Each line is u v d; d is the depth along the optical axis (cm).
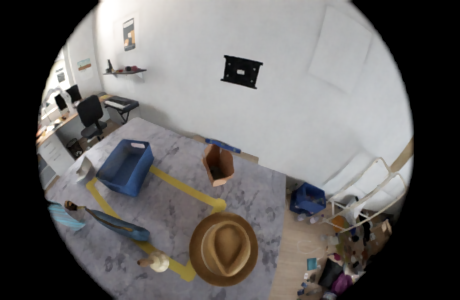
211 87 107.0
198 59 93.2
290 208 133.7
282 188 59.4
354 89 59.7
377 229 71.8
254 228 42.7
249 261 32.2
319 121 88.9
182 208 45.1
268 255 34.2
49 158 63.7
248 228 41.8
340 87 65.2
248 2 52.5
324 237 98.9
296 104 89.3
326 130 90.4
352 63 49.9
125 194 42.4
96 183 41.1
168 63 103.1
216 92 108.6
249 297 21.7
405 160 48.8
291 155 121.5
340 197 130.0
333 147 96.1
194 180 56.4
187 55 93.2
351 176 103.8
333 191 128.6
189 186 53.5
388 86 38.8
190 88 114.5
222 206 48.7
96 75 145.3
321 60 61.0
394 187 72.9
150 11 67.7
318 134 96.0
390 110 46.6
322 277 60.9
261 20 59.3
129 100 136.5
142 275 21.7
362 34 31.6
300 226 116.9
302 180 137.3
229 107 114.0
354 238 89.2
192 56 92.7
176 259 29.7
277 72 80.1
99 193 38.3
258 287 24.7
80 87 121.0
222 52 83.8
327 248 88.8
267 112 103.6
